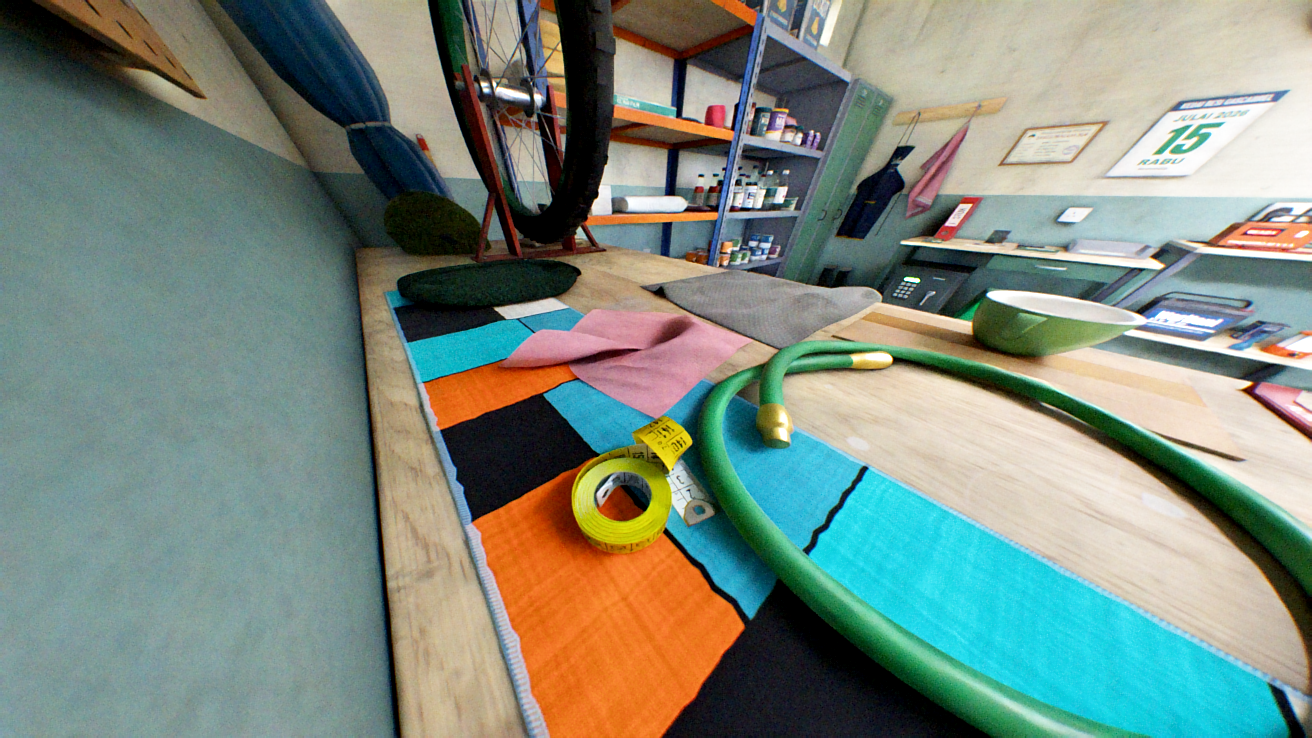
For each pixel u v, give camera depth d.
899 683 0.088
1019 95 1.633
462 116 0.647
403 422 0.187
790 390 0.227
